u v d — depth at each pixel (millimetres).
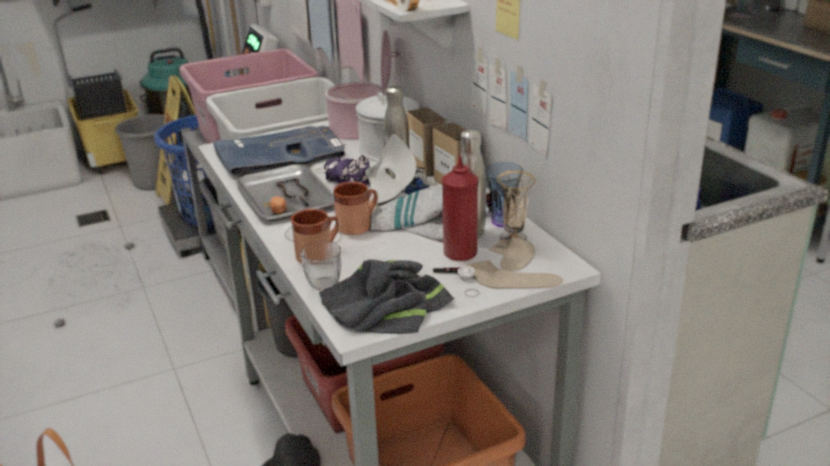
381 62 2378
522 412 2326
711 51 1511
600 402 1940
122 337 3157
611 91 1633
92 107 4506
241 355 3035
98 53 4617
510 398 2375
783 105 4033
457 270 1807
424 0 2111
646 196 1611
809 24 3483
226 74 4555
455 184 1766
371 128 2311
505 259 1848
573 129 1780
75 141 4760
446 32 2164
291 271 1835
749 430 2376
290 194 2171
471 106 2168
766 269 2090
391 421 2314
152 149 4175
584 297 1830
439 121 2244
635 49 1540
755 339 2198
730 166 2256
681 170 1589
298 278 1808
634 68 1555
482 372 2509
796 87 3940
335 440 2355
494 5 1953
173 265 3620
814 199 2048
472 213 1804
